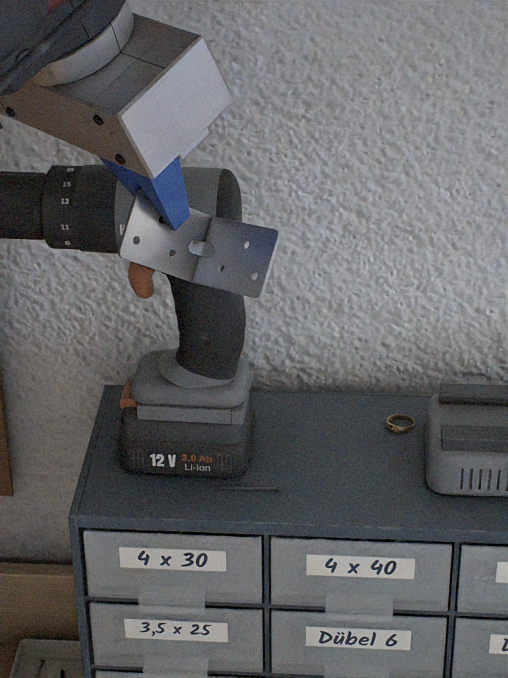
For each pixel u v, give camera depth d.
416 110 1.063
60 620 1.285
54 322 1.175
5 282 1.160
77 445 1.233
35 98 0.819
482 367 1.166
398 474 1.060
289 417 1.119
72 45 0.767
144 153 0.778
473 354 1.161
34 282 1.158
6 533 1.285
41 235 0.989
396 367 1.172
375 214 1.107
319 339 1.164
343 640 1.063
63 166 0.987
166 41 0.785
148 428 1.044
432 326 1.151
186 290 0.999
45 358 1.192
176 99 0.780
